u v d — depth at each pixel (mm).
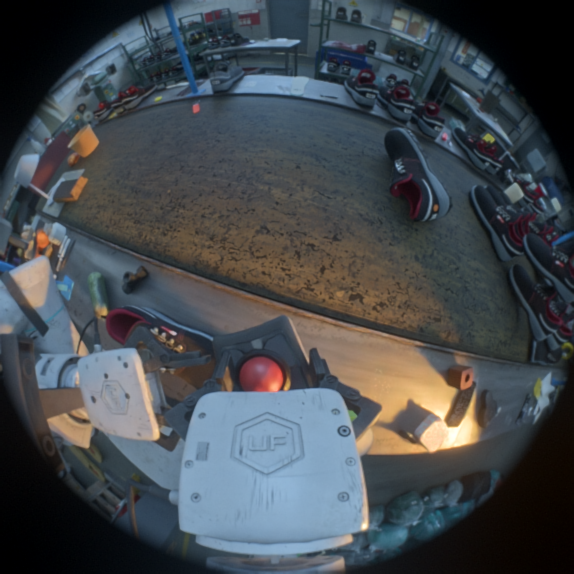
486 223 413
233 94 609
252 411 100
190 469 59
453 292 391
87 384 116
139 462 373
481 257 413
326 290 400
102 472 680
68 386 101
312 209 445
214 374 157
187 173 487
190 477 54
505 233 348
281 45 905
